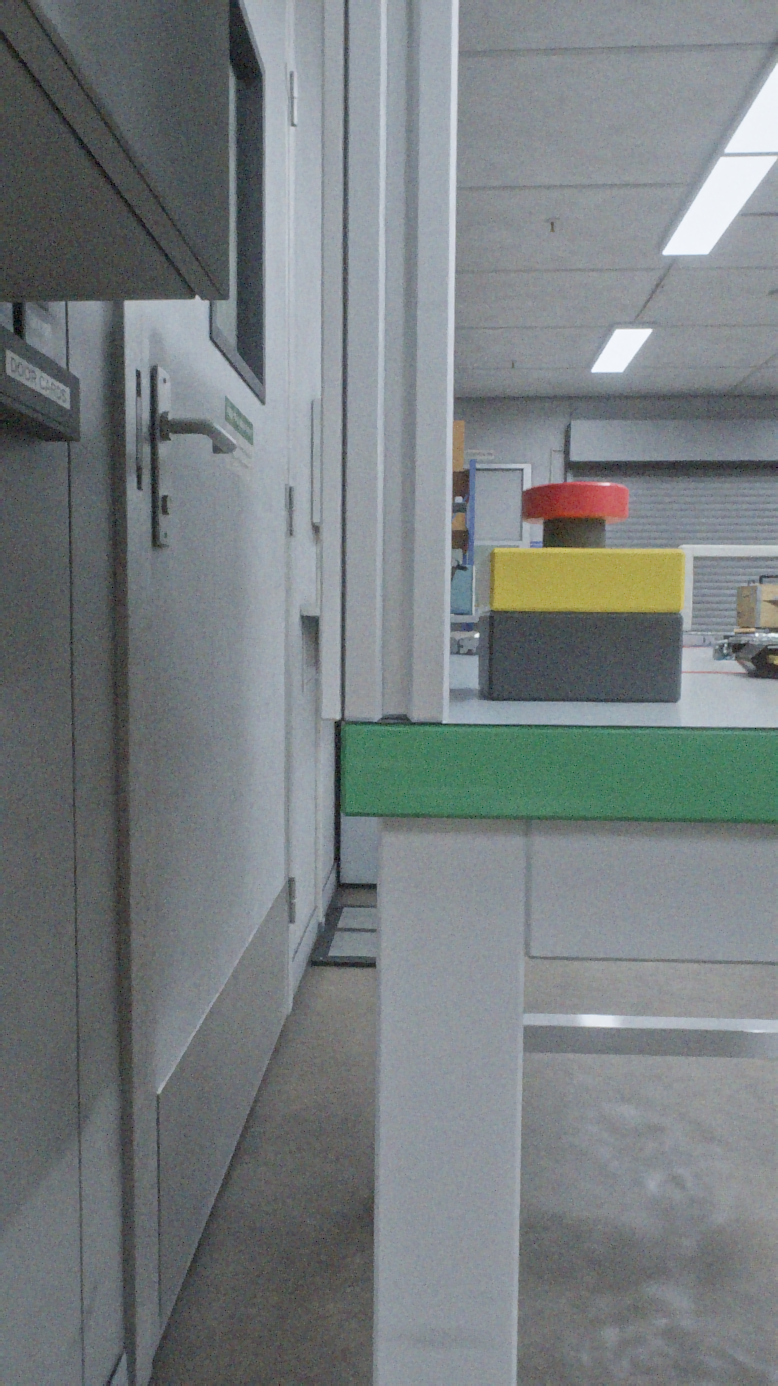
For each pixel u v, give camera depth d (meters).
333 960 2.323
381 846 0.280
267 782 1.755
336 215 0.257
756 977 2.268
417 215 0.257
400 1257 0.289
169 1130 1.120
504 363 8.062
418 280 0.258
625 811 0.266
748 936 0.277
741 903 0.276
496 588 0.338
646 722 0.272
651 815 0.266
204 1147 1.293
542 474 9.308
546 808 0.267
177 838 1.151
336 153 0.256
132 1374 1.005
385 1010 0.283
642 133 4.266
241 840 1.528
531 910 0.279
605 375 8.425
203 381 1.248
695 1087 1.726
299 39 2.076
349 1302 1.174
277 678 1.850
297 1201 1.377
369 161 0.256
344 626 0.266
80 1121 0.869
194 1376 1.057
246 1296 1.183
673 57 3.692
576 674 0.339
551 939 0.280
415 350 0.260
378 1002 0.284
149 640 1.023
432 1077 0.284
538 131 4.256
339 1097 1.679
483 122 4.183
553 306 6.603
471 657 0.772
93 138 0.384
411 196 0.263
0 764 0.700
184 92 0.470
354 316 0.259
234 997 1.474
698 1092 1.708
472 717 0.282
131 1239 0.994
